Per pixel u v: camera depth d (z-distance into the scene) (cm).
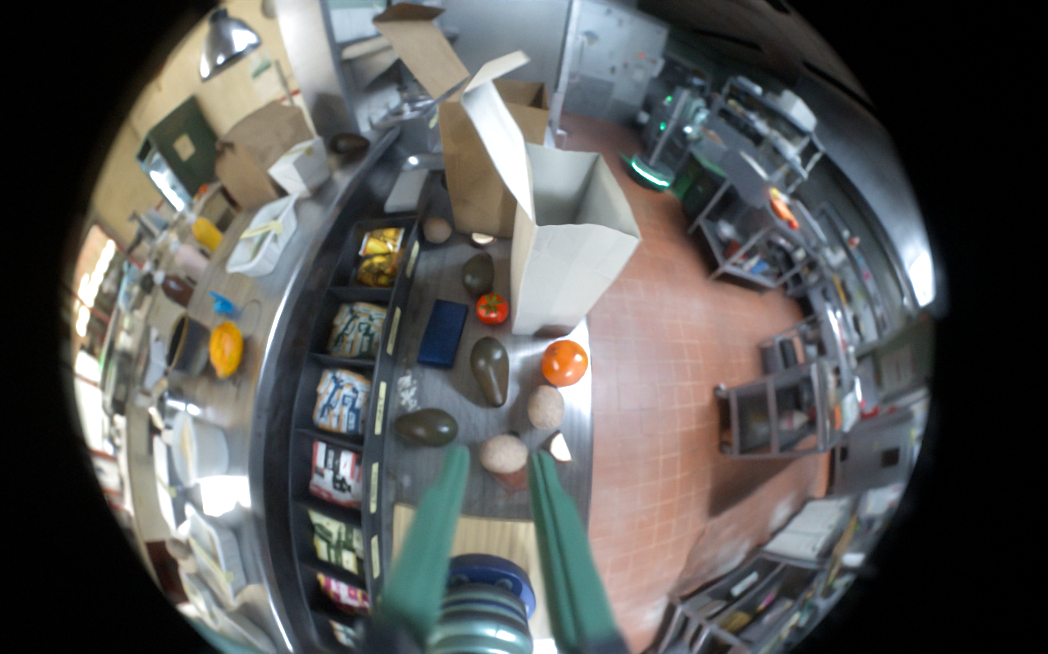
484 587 19.6
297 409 30.0
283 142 32.8
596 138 265.0
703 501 99.1
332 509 26.3
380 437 33.6
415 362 41.3
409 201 49.6
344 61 30.8
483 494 33.1
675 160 198.1
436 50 23.4
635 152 261.1
